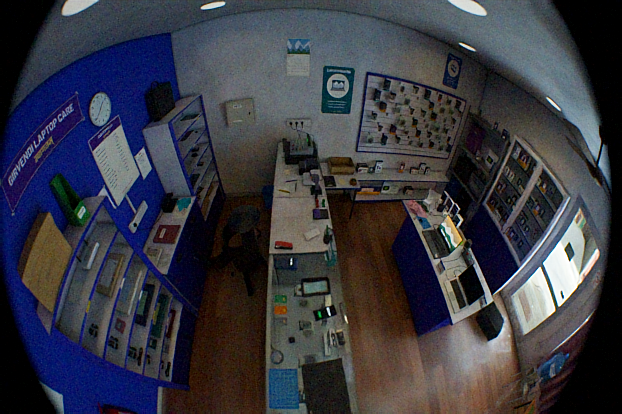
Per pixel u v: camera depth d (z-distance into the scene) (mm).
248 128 2566
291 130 2639
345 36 1847
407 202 2112
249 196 3334
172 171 1804
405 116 2505
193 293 1818
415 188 3430
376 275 2358
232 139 2645
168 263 1430
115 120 1032
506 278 1572
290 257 1437
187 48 1725
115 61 830
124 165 1231
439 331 1739
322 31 1810
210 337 1757
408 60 1986
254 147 2762
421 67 2025
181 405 1131
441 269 1458
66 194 536
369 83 2217
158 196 1824
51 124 328
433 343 1653
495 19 316
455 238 1528
